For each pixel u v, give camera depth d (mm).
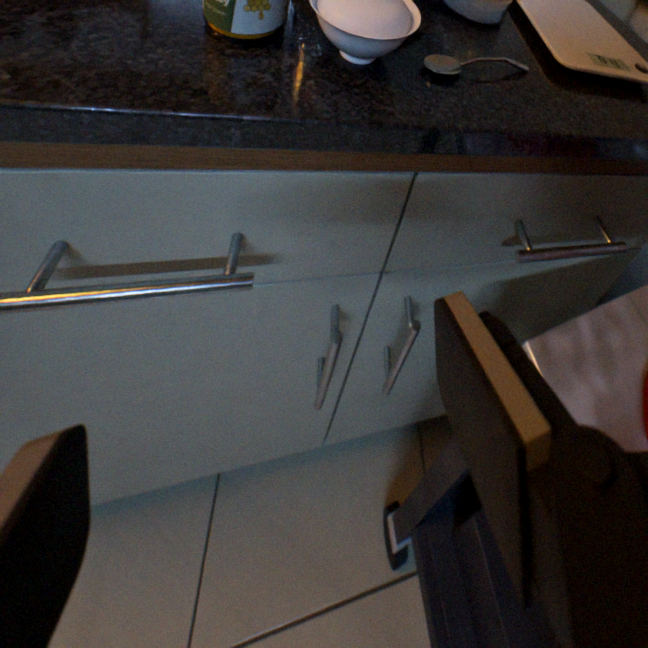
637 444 319
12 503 51
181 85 245
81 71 229
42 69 222
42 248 285
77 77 225
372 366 552
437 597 518
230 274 304
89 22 263
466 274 479
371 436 775
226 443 562
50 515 54
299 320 434
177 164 274
